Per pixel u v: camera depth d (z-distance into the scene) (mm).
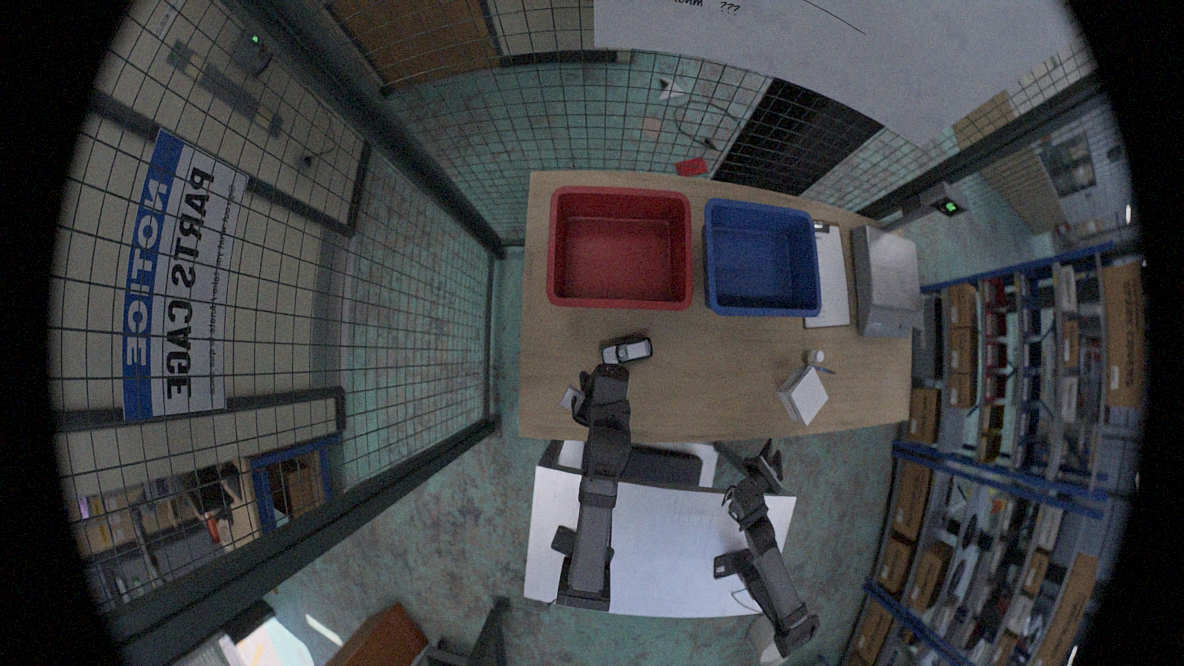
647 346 839
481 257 1782
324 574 1712
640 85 1816
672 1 367
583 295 864
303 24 254
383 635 1404
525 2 1319
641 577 858
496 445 1749
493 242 1629
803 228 782
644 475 1493
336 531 494
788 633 441
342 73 413
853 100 455
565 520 865
